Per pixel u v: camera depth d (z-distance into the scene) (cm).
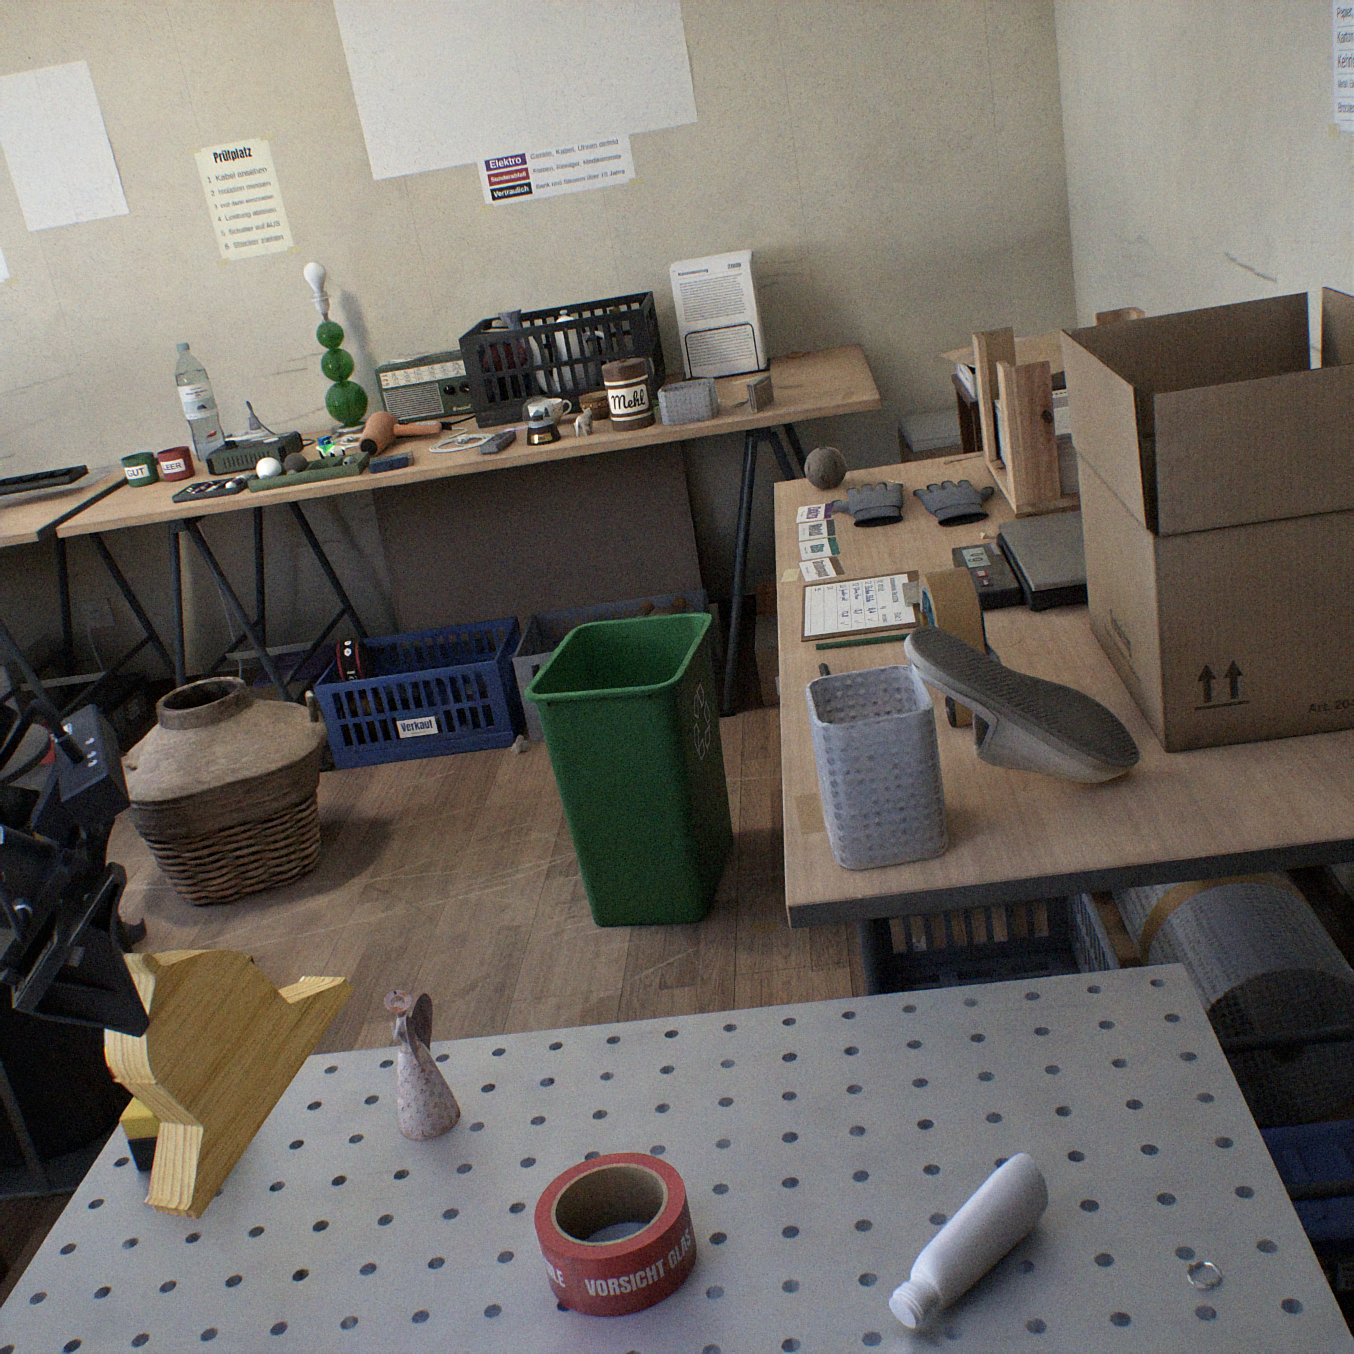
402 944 299.7
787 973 266.2
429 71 403.3
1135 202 330.7
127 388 439.6
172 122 411.9
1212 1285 94.3
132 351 435.5
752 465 357.6
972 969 254.7
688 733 279.3
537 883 314.3
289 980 294.0
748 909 289.4
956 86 397.9
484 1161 118.4
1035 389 228.8
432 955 293.6
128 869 356.3
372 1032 271.3
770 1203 108.4
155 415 442.1
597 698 269.8
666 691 269.3
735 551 434.4
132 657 437.9
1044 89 397.0
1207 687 150.3
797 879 142.0
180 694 336.4
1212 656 149.1
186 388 409.8
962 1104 115.0
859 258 415.1
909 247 413.4
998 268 414.1
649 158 408.6
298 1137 125.5
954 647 145.1
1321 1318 90.8
